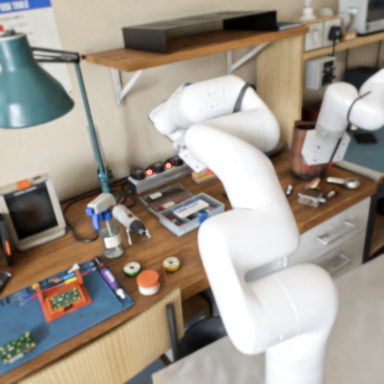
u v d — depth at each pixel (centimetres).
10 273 98.0
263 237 54.7
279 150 145.7
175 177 136.6
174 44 119.5
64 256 103.0
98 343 69.8
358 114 90.1
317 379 59.7
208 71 148.1
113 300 85.7
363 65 199.8
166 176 134.2
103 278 92.2
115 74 127.5
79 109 125.4
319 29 136.5
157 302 77.4
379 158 134.8
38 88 64.4
